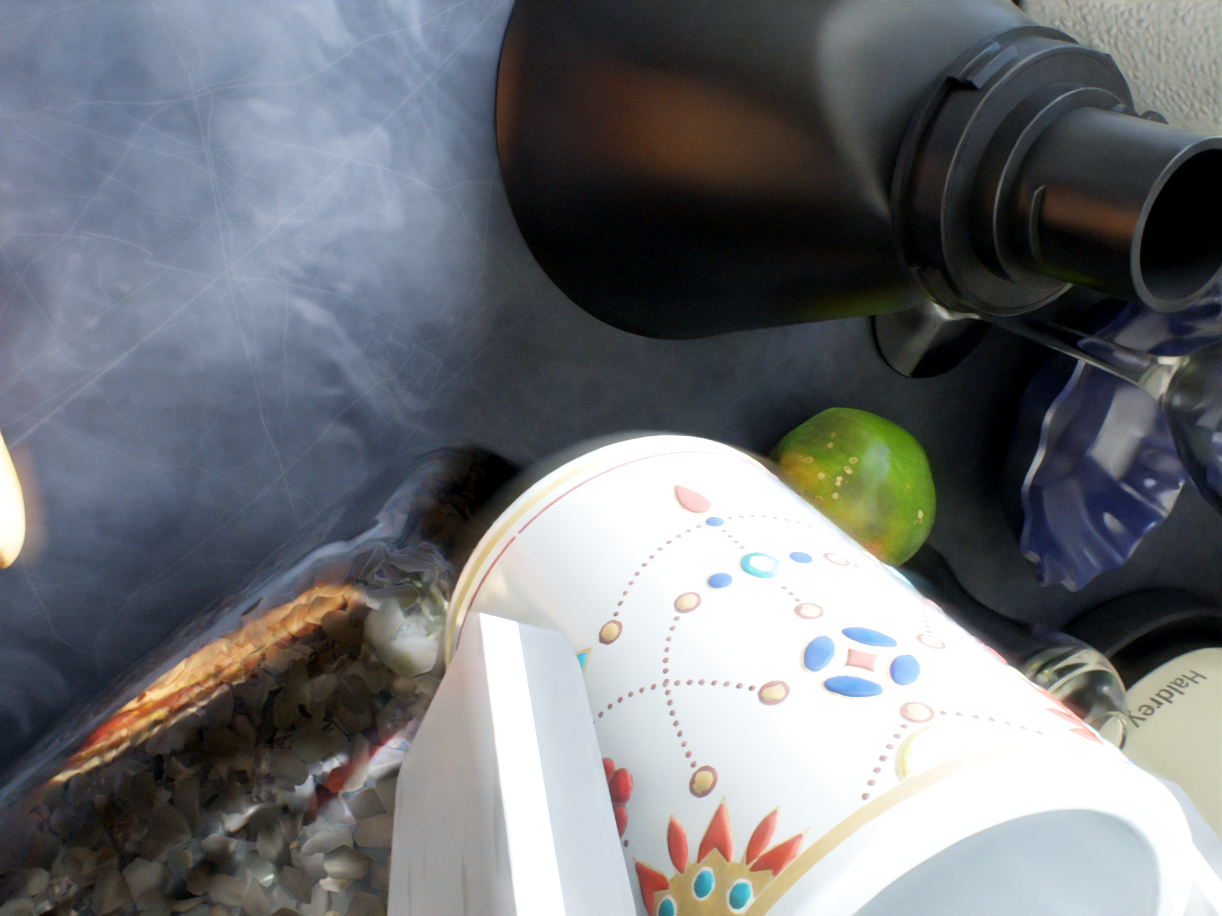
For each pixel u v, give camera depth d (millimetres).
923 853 88
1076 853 112
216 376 311
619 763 104
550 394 363
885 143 275
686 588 112
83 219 282
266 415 321
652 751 102
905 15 278
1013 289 281
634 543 119
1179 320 467
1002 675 103
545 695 97
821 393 419
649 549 117
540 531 126
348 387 330
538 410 363
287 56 292
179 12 277
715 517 119
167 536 320
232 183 296
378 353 331
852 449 382
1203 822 119
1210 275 257
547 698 97
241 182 297
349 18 296
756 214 292
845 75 275
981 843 122
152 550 319
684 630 108
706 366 389
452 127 319
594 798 89
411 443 346
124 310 294
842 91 275
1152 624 532
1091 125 253
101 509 308
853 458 381
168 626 329
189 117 286
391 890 105
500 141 325
